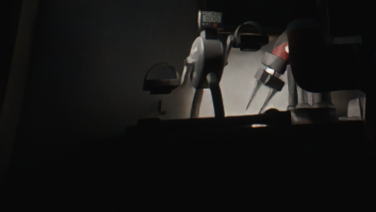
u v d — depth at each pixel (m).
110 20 1.597
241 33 1.800
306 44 1.169
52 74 1.466
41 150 1.392
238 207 1.592
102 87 1.516
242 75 1.755
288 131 1.104
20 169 1.359
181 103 1.614
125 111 1.523
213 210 1.552
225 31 1.763
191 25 1.726
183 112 1.607
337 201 1.772
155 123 1.046
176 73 1.363
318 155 1.796
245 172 1.641
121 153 0.961
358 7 1.179
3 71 1.118
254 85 1.765
